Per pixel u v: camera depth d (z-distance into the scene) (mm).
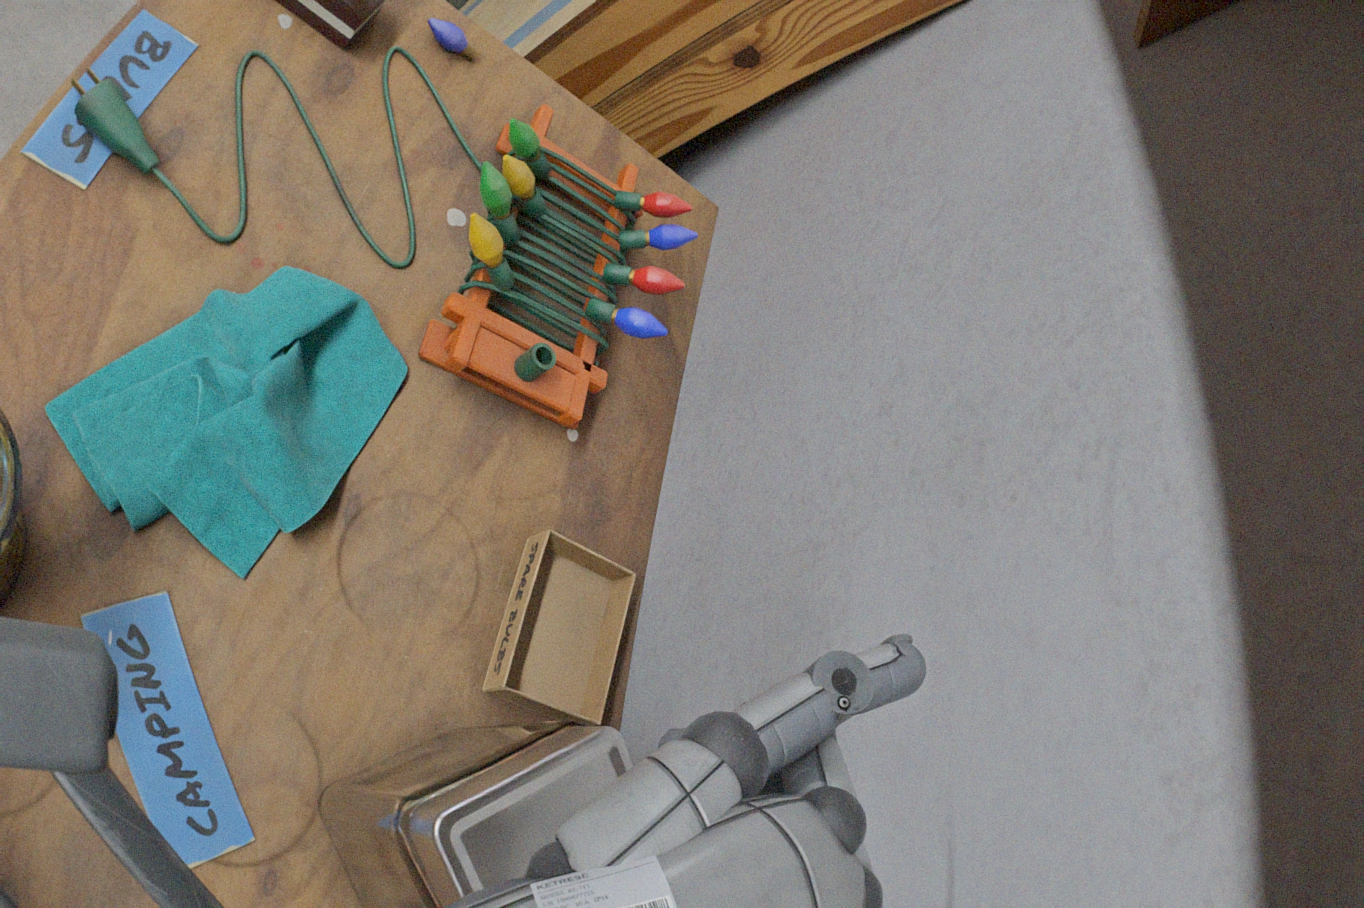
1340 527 285
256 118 437
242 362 391
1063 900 298
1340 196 337
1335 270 327
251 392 381
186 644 345
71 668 79
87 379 329
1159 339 382
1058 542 376
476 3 1162
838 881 158
